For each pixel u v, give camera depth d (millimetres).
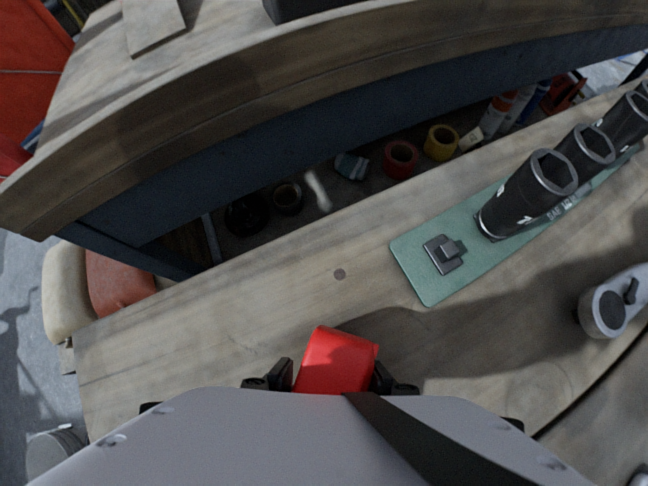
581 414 135
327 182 834
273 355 188
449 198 220
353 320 191
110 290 751
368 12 175
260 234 791
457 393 160
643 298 132
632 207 189
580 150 127
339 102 273
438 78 294
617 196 196
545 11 218
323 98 242
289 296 204
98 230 275
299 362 184
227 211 818
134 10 293
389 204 225
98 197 219
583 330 159
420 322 184
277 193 803
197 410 54
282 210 761
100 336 207
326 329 135
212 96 191
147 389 185
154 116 182
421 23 199
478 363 166
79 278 801
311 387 116
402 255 201
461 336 176
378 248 211
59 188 186
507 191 151
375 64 226
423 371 170
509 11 209
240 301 207
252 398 67
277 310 201
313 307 199
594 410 133
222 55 166
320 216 790
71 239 256
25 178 159
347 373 117
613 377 139
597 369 145
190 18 313
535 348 162
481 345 171
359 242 215
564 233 192
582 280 174
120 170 207
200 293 213
